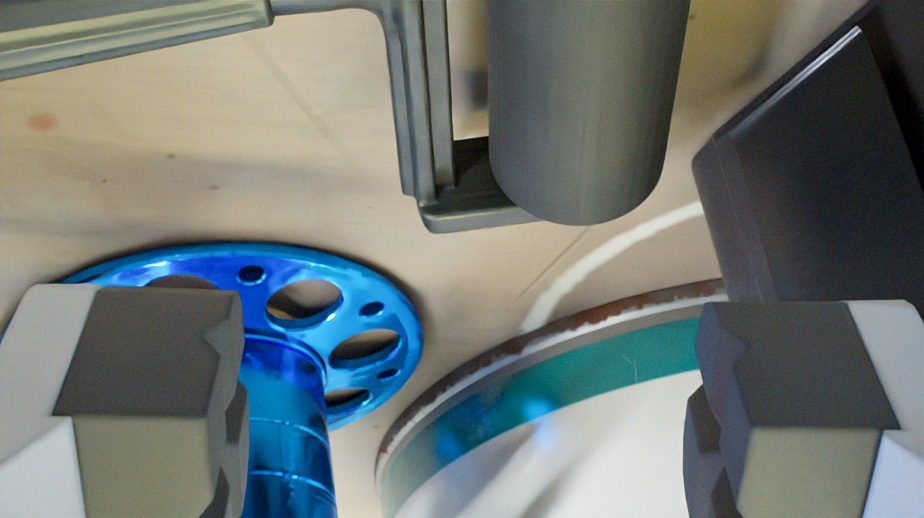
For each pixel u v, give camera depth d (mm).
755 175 236
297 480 267
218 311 96
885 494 87
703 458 102
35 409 86
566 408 298
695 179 260
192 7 178
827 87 226
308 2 182
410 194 229
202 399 87
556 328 307
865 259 212
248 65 222
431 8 192
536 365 306
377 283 277
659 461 285
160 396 87
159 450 87
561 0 178
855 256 213
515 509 297
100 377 89
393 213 263
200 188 247
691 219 281
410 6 187
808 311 98
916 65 219
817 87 228
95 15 177
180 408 86
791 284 223
